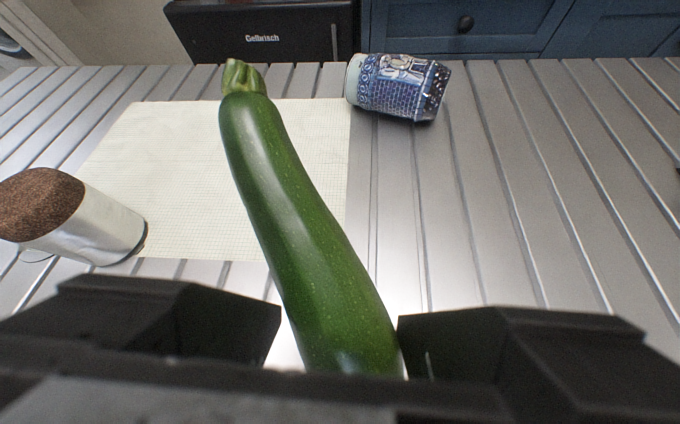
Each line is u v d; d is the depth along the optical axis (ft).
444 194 0.979
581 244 0.839
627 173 0.974
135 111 1.409
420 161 1.076
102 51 3.944
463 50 1.901
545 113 1.180
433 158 1.080
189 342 0.169
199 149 1.208
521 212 0.916
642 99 1.186
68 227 0.716
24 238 0.665
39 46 3.272
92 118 1.403
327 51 2.037
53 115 1.444
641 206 0.896
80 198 0.736
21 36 3.138
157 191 1.086
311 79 1.461
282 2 1.786
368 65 1.061
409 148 1.122
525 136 1.156
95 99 1.503
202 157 1.178
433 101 1.010
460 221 0.913
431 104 1.021
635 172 0.994
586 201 0.922
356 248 0.885
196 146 1.221
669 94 1.192
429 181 1.017
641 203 0.903
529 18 1.704
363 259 0.862
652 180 0.950
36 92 1.591
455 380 0.204
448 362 0.219
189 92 1.475
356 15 2.104
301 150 1.158
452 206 0.949
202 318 0.183
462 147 1.103
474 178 1.010
